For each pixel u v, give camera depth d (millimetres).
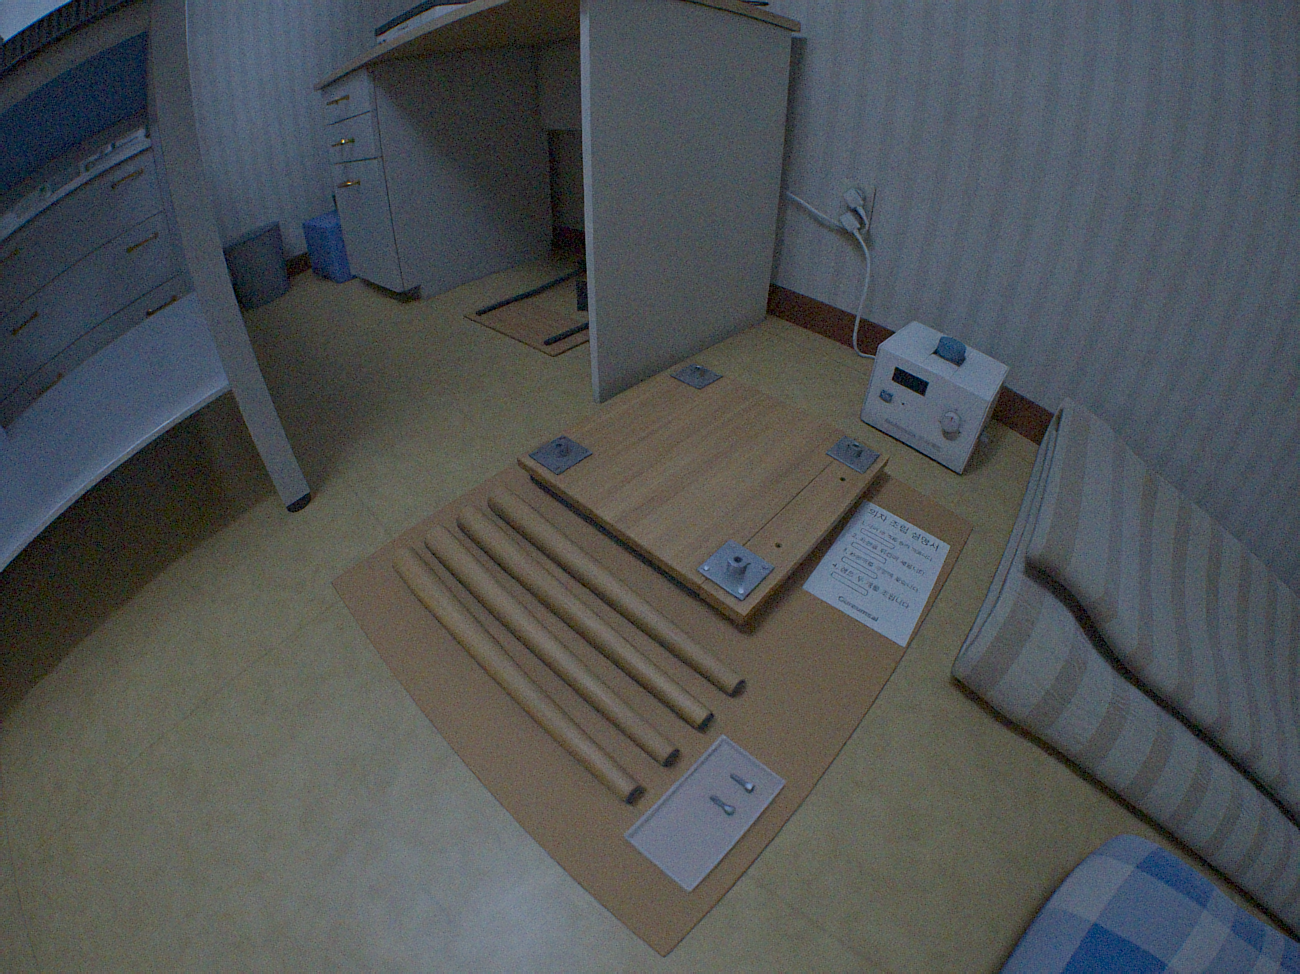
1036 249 711
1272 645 421
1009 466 856
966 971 335
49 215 586
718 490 707
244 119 1150
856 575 671
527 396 963
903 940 371
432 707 541
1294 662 386
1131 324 638
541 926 396
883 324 1048
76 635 553
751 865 439
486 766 499
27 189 421
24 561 656
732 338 1135
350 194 1176
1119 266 601
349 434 897
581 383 993
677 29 570
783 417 828
